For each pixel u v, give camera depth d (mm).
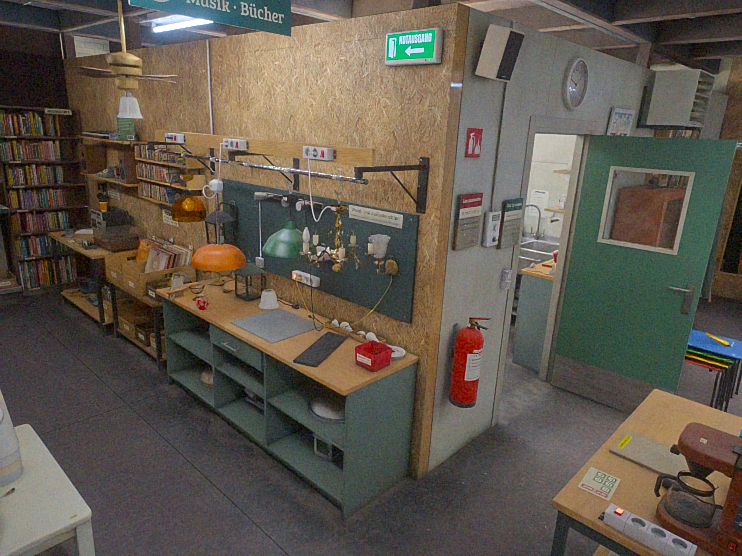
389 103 2739
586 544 2684
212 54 3805
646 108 4528
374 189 2924
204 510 2790
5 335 4833
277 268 3688
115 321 4830
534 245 5697
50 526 1932
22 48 5599
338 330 3175
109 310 5009
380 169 2404
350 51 2865
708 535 1561
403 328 2960
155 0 1631
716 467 1483
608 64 3729
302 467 3001
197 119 4115
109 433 3423
